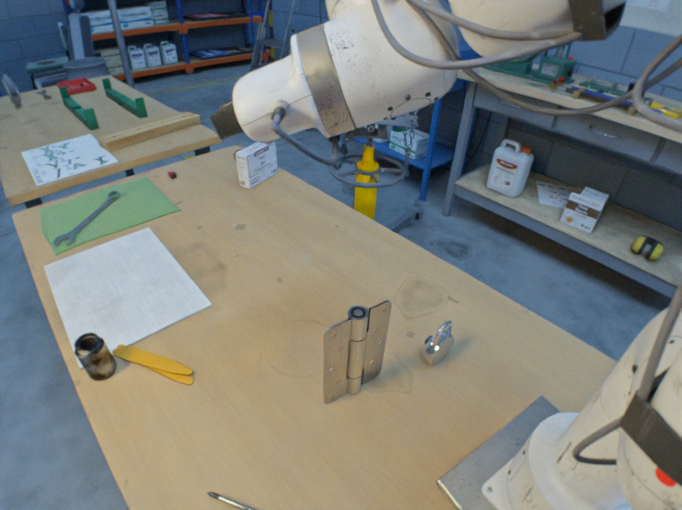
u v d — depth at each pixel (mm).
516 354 549
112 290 624
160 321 574
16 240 2074
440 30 232
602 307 1775
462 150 2108
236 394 488
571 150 2201
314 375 514
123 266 673
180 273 663
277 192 908
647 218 1977
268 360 531
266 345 552
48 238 740
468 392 498
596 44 1872
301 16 3374
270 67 268
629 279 1946
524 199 2081
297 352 544
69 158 1048
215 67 5595
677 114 1430
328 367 432
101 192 891
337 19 254
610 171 2084
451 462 425
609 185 2119
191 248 728
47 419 1254
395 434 451
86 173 975
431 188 2671
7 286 1773
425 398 490
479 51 218
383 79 246
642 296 1842
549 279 1931
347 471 416
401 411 475
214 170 994
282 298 629
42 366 1425
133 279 647
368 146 1633
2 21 3909
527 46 201
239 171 900
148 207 841
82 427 1242
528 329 587
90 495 1073
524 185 2099
